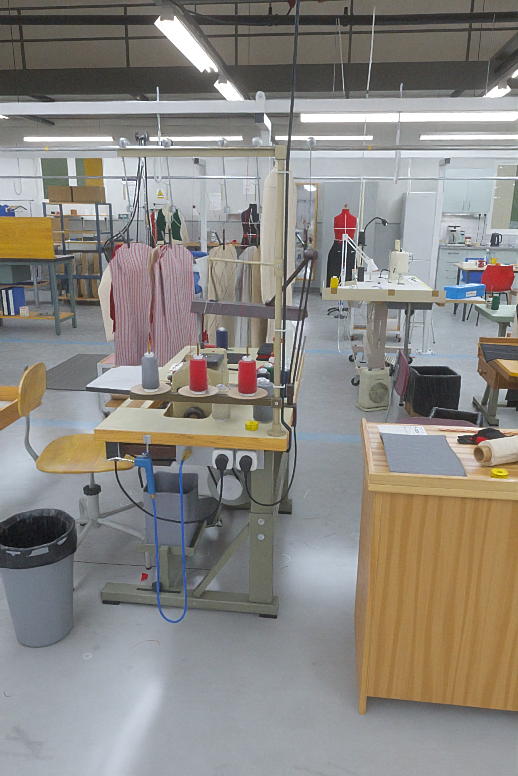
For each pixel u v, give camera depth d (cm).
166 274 317.1
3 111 326.0
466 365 577.4
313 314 860.1
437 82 884.7
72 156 588.8
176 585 226.5
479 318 840.0
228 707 175.8
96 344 653.0
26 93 959.6
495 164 1005.2
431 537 154.5
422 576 158.1
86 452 242.5
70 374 528.9
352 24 528.1
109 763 157.6
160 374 242.7
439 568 156.9
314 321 804.5
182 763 157.8
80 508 273.8
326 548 259.7
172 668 190.6
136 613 216.5
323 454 360.9
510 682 164.4
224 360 212.2
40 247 668.2
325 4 960.2
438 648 164.0
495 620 159.3
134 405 203.4
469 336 715.1
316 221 1056.3
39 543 209.6
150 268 313.5
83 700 177.8
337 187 995.3
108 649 198.6
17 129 1075.4
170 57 1010.5
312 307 923.9
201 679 186.2
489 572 155.4
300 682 185.4
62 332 715.7
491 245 1000.4
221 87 737.6
